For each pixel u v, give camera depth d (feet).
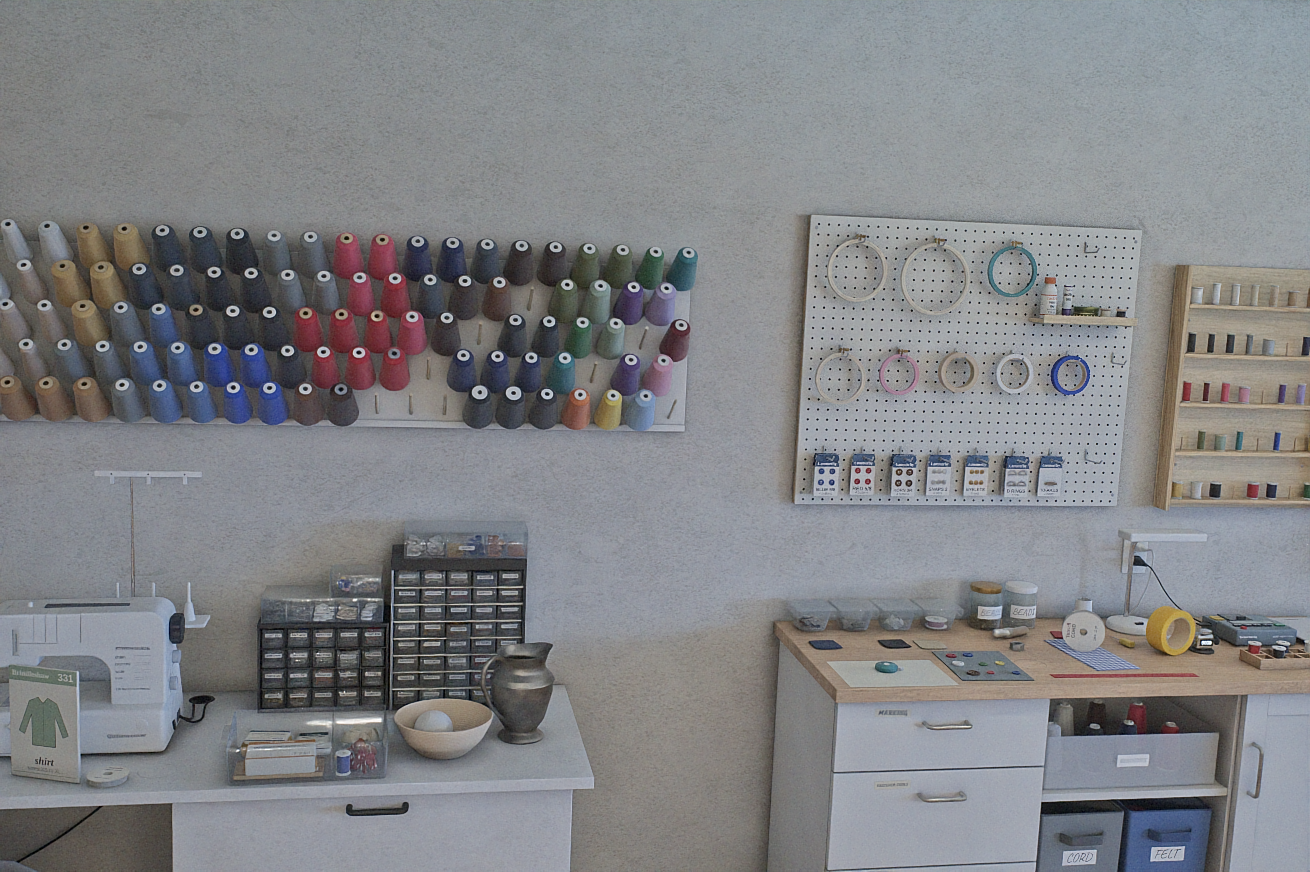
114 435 9.885
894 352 10.784
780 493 10.884
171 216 9.730
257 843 8.664
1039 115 10.802
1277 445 11.473
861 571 11.113
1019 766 9.820
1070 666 10.110
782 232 10.564
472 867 8.952
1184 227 11.175
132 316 9.428
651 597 10.818
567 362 9.985
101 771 8.573
